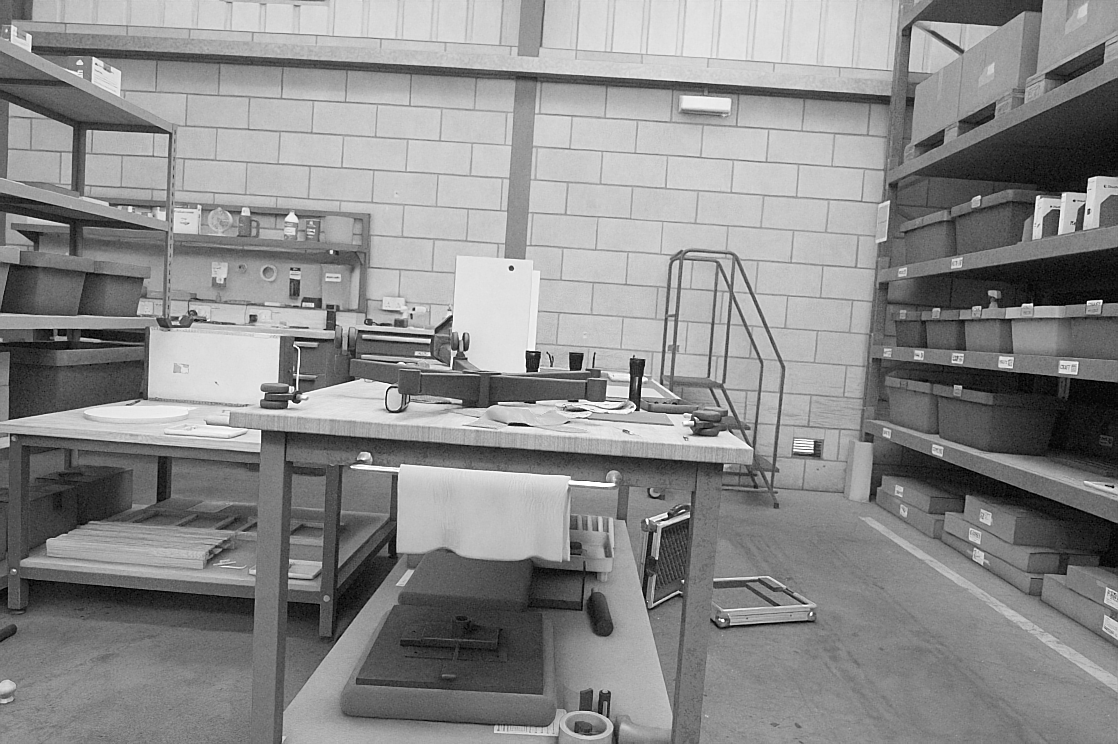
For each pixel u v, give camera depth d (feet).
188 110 16.918
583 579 7.000
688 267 16.871
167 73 16.874
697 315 16.937
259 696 4.421
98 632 7.408
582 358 5.944
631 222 16.838
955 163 14.650
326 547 7.514
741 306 16.899
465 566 7.321
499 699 4.886
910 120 16.527
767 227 16.770
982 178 15.720
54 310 8.732
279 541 4.354
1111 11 9.613
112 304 9.818
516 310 6.380
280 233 17.051
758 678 7.441
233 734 5.823
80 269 8.947
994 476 11.207
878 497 16.151
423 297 17.071
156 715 6.003
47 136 17.041
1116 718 7.028
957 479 16.503
